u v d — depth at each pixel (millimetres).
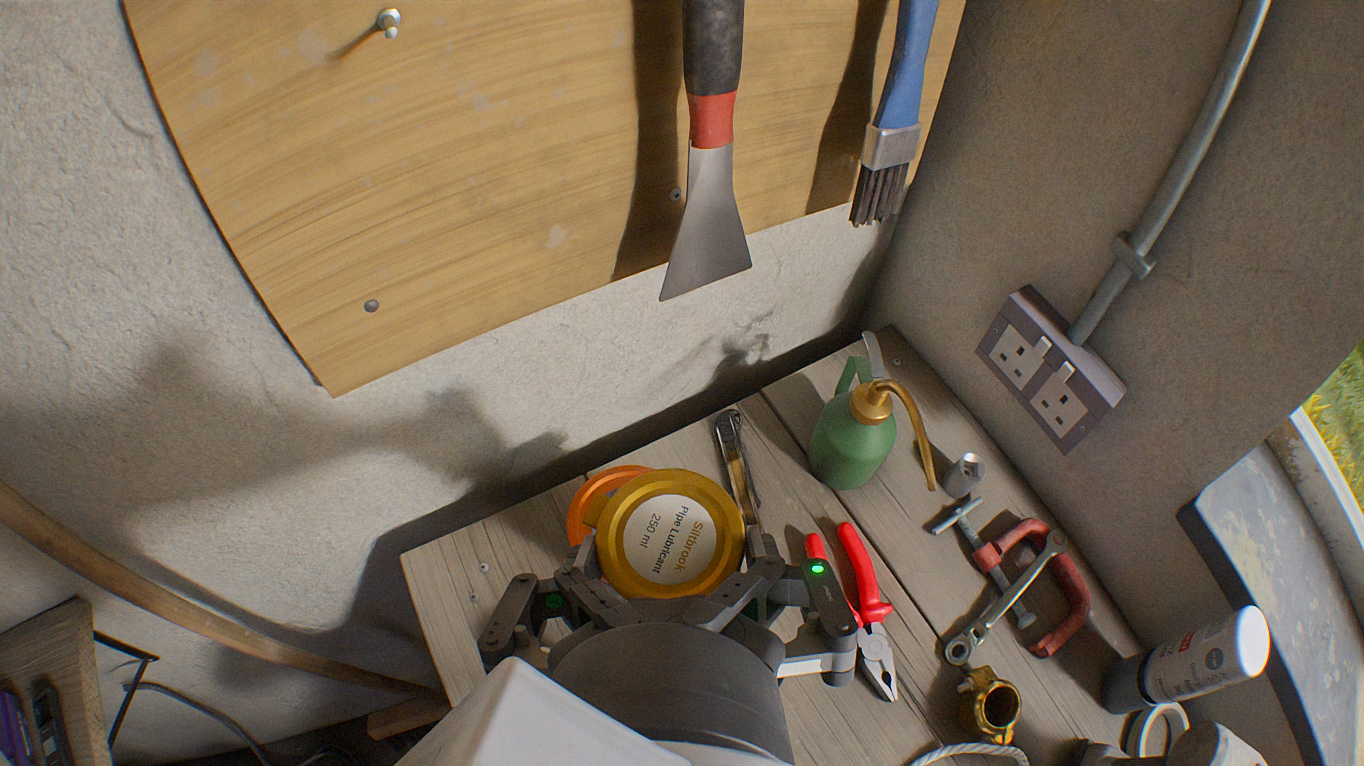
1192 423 320
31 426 170
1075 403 405
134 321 209
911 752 367
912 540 497
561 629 438
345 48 179
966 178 478
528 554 479
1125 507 410
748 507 513
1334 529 251
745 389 702
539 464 579
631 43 256
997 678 374
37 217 122
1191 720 322
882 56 345
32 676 172
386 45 190
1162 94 254
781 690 410
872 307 700
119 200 163
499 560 473
